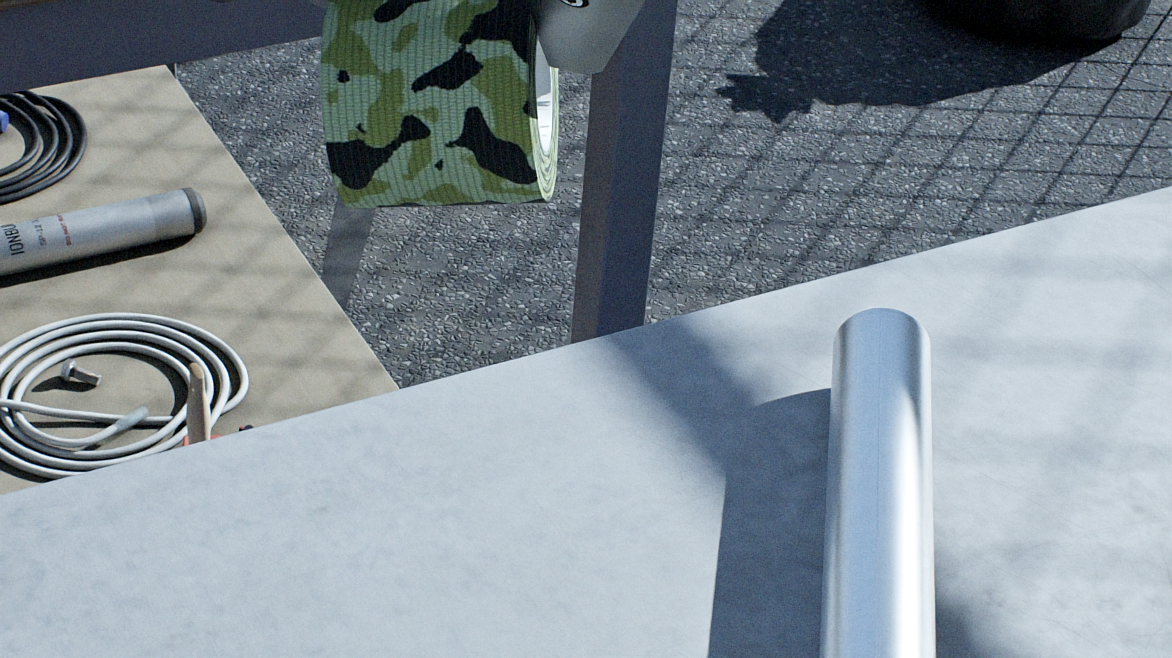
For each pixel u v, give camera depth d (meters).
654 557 0.830
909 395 0.859
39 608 0.787
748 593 0.818
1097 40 2.811
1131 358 0.955
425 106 0.521
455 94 0.519
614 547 0.833
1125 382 0.940
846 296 0.978
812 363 0.936
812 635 0.802
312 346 1.899
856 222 2.431
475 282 2.289
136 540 0.819
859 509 0.803
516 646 0.787
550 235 2.369
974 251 1.014
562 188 2.446
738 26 2.778
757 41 2.750
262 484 0.849
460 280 2.290
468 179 0.531
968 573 0.836
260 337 1.905
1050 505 0.871
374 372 1.876
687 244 2.373
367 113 0.523
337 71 0.523
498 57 0.518
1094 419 0.918
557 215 2.402
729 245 2.377
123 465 0.852
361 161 0.528
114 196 2.065
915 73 2.711
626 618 0.803
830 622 0.765
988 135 2.602
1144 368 0.950
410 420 0.886
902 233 2.420
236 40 1.305
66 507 0.831
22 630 0.778
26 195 2.050
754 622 0.806
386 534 0.830
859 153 2.550
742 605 0.812
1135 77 2.739
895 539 0.787
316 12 1.321
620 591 0.814
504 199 0.540
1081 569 0.842
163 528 0.825
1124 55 2.783
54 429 1.787
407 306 2.246
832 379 0.890
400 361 2.171
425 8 0.527
